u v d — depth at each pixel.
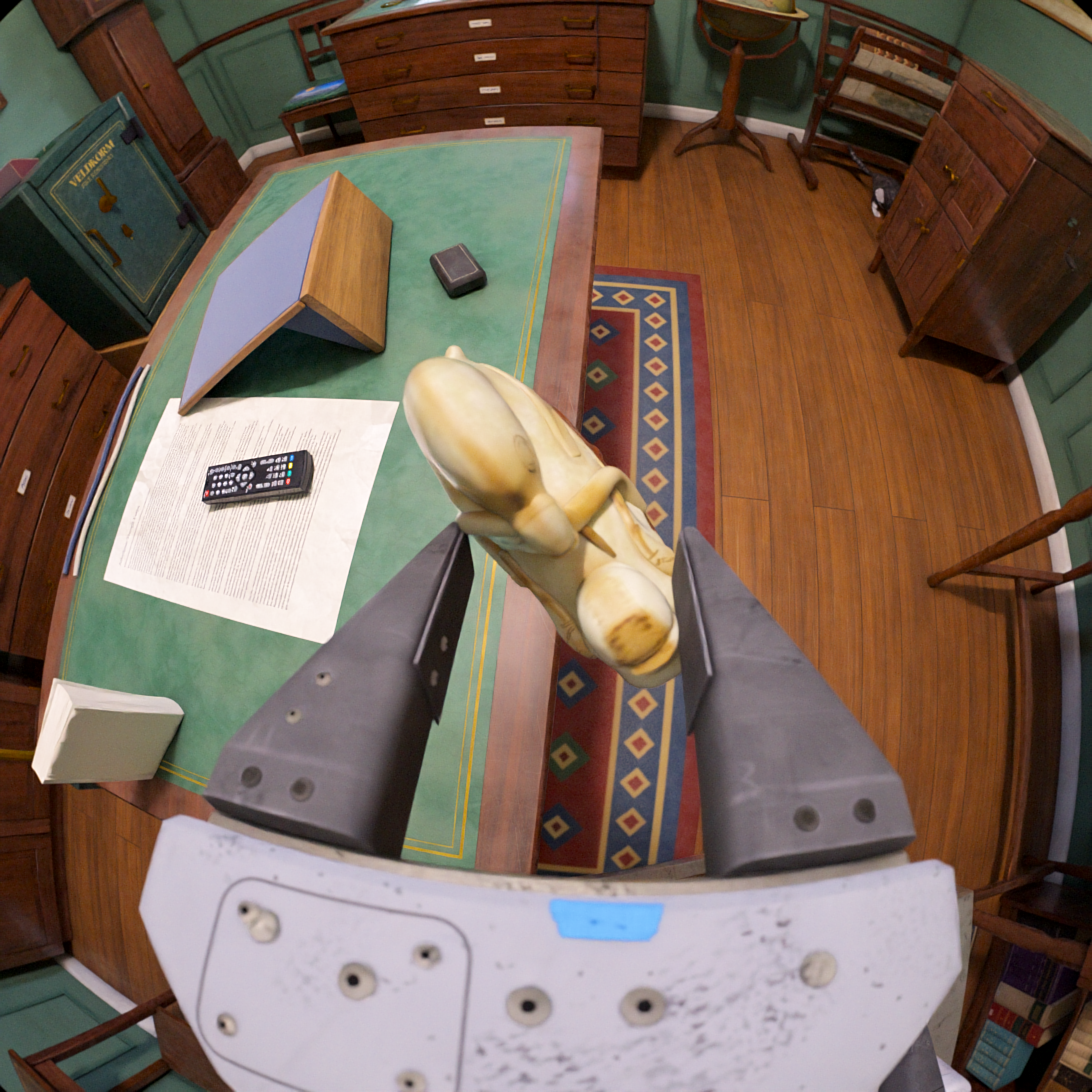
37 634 1.101
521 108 1.444
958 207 0.919
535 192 0.705
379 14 1.007
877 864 0.069
